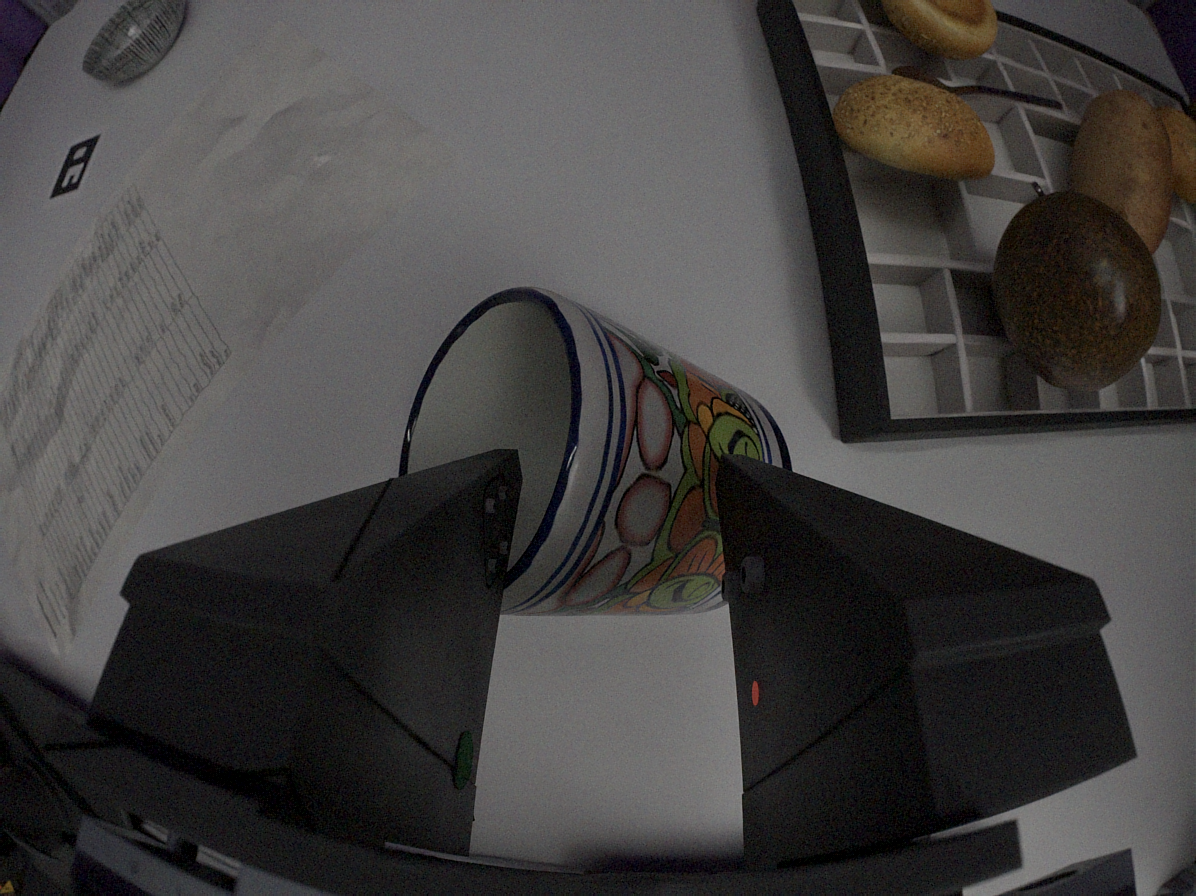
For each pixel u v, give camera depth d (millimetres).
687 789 217
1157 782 195
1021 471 223
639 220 241
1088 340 132
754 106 245
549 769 220
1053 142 228
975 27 178
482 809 219
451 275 242
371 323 241
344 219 247
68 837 183
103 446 243
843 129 188
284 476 237
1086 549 217
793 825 58
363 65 258
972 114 162
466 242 243
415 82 254
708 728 219
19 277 263
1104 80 218
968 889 200
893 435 194
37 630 236
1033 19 249
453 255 243
